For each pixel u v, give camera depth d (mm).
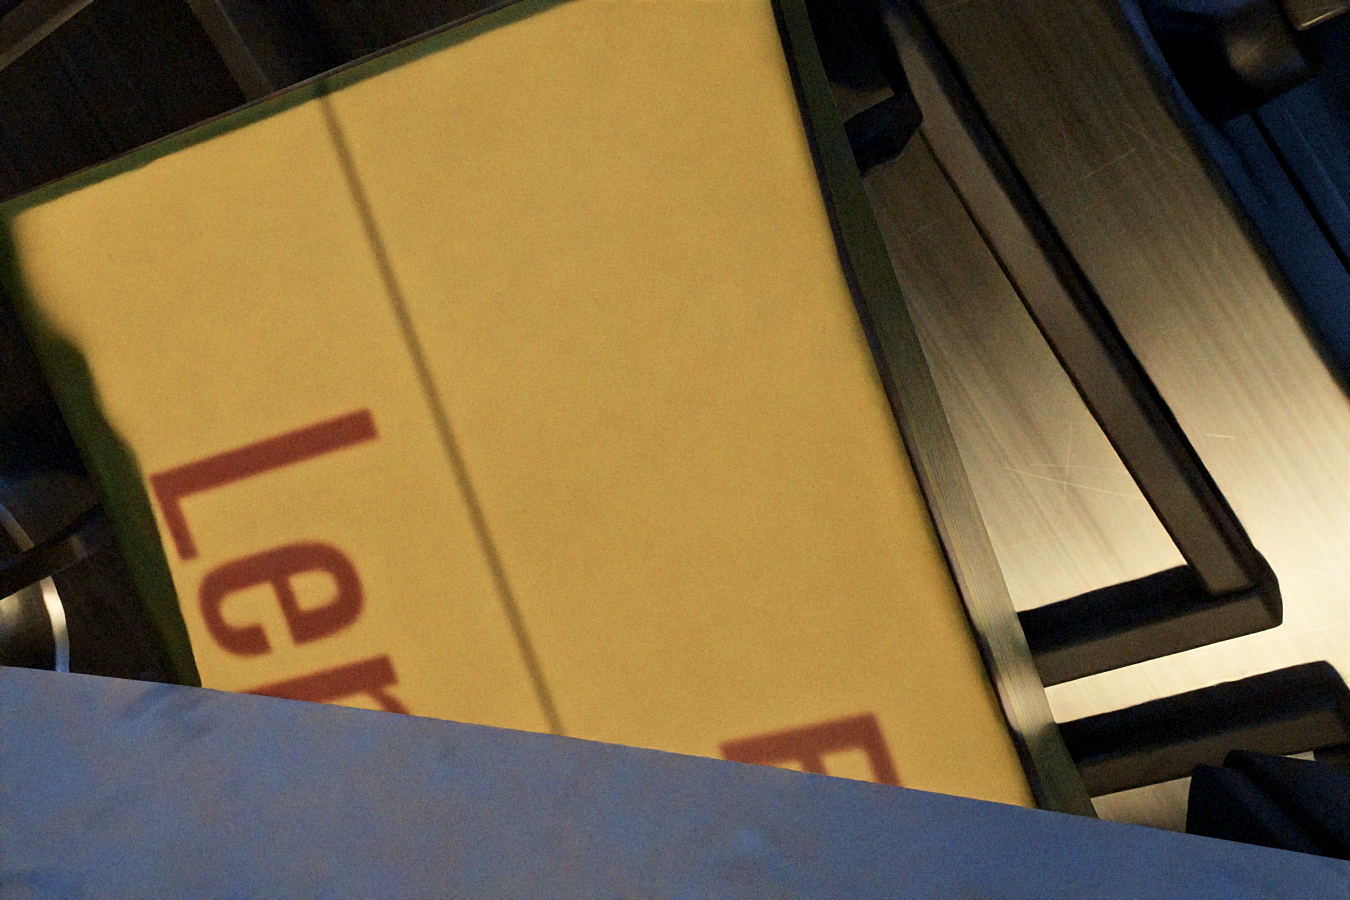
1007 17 383
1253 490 397
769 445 103
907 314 199
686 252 102
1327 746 399
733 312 102
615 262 103
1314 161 466
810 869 59
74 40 491
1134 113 380
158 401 114
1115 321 396
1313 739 400
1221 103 411
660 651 108
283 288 110
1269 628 395
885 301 140
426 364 108
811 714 106
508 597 110
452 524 110
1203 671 416
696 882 56
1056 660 418
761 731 107
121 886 53
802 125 100
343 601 113
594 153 102
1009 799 104
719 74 100
